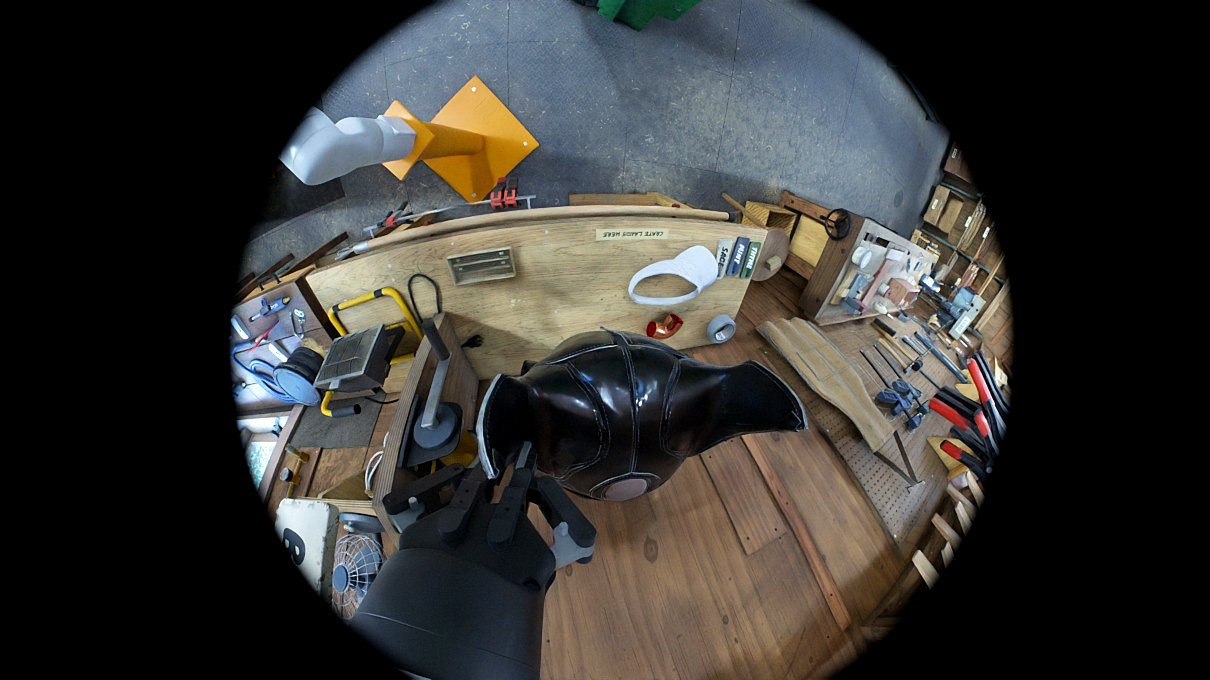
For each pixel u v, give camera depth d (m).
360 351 0.463
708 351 0.980
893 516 0.430
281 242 0.657
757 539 0.467
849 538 0.433
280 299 0.321
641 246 0.630
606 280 0.673
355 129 0.185
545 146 1.001
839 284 1.011
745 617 0.337
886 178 1.517
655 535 0.492
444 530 0.084
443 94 0.664
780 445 0.674
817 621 0.294
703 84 0.914
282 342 0.398
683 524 0.512
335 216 0.778
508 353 0.745
